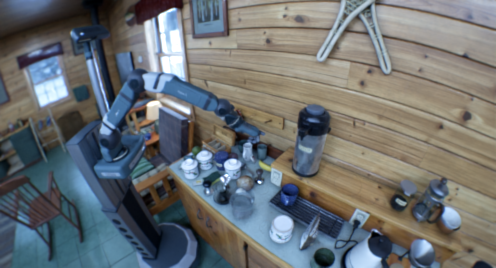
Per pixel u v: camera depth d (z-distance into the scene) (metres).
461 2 0.279
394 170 0.713
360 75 0.692
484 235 0.366
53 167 2.444
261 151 1.208
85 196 1.965
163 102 2.257
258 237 0.758
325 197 0.821
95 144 0.765
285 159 1.021
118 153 0.818
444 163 0.516
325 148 0.962
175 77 0.664
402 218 0.583
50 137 2.937
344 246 0.648
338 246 0.669
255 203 0.934
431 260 0.349
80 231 1.445
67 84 2.977
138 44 2.264
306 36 0.790
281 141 1.172
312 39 0.776
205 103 0.698
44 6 1.431
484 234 0.367
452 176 0.494
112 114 0.667
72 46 2.794
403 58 0.534
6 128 2.034
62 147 3.057
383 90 0.643
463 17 0.296
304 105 0.956
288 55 0.900
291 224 0.699
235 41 1.099
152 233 1.224
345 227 0.747
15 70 1.956
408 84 0.556
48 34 2.292
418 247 0.424
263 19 0.902
